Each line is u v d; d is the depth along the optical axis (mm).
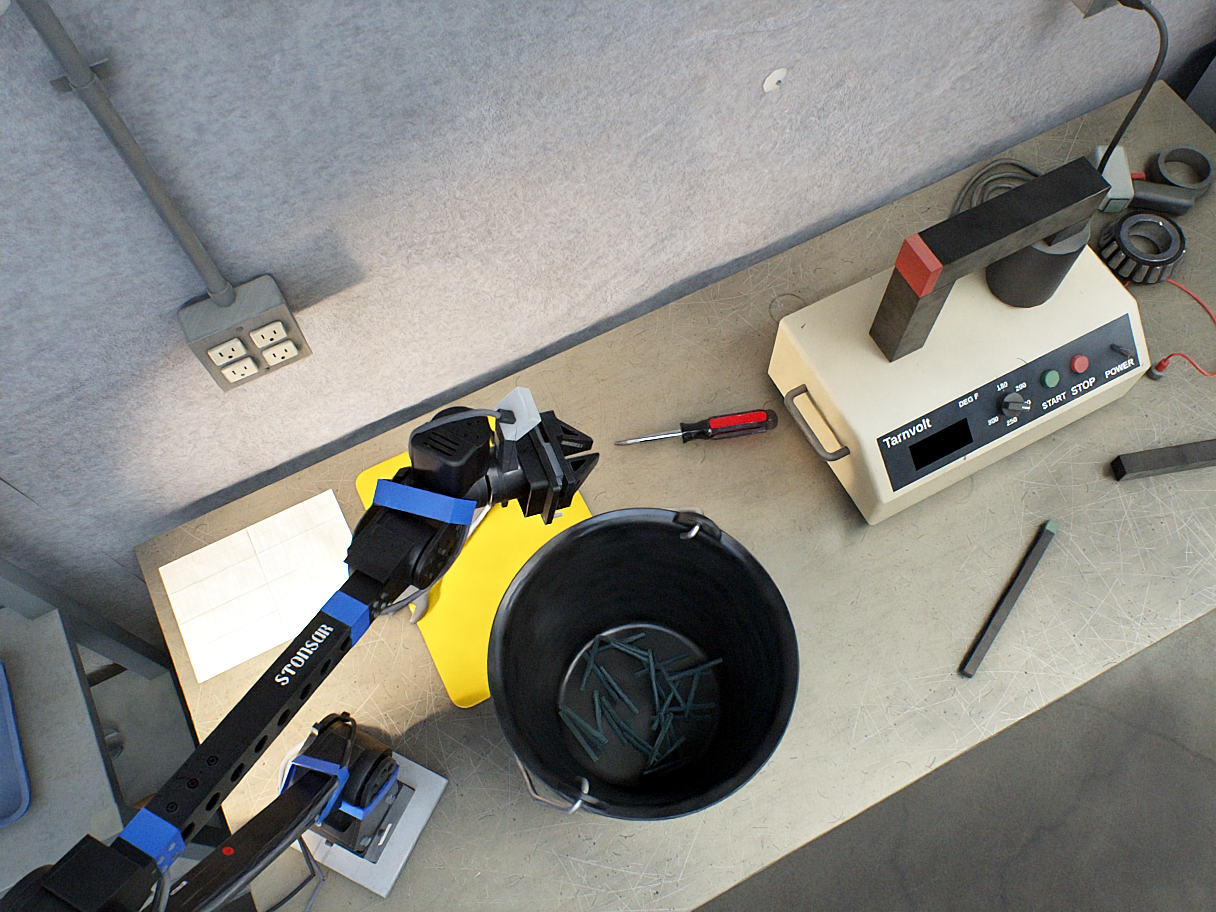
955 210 1572
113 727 1649
